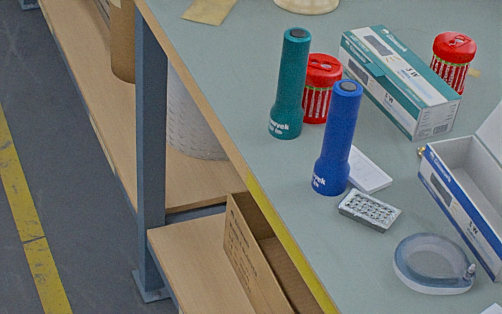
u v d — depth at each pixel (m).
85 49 1.990
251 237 1.381
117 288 1.715
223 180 1.689
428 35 1.051
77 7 2.125
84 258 1.768
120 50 1.851
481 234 0.758
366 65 0.908
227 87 0.939
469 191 0.838
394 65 0.912
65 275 1.729
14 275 1.717
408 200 0.826
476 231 0.765
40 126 2.072
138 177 1.516
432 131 0.895
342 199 0.805
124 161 1.709
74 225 1.835
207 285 1.487
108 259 1.771
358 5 1.092
